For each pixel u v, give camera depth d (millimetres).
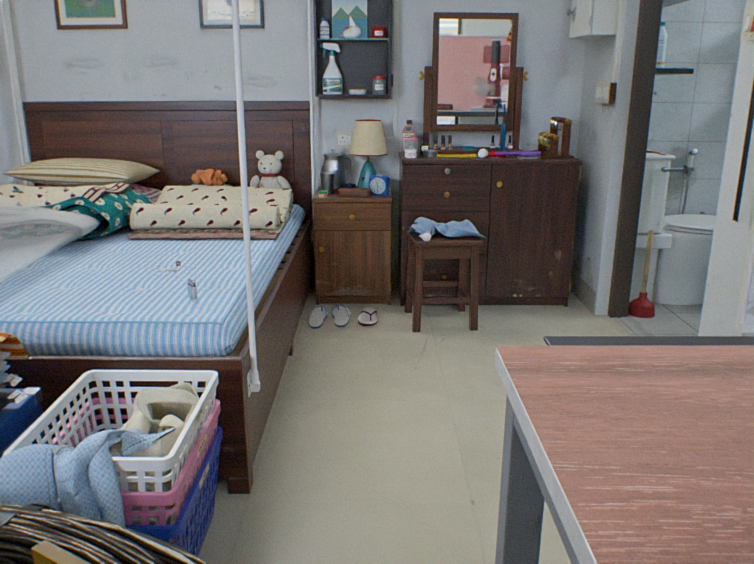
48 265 2288
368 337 2933
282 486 1837
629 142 2950
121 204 2735
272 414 2242
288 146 3468
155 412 1602
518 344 2857
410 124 3353
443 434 2116
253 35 3362
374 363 2658
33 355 1705
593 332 2997
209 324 1744
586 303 3332
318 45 3370
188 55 3391
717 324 2062
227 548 1587
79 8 3317
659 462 396
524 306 3351
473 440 2080
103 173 3050
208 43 3374
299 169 3506
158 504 1269
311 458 1977
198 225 2734
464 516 1709
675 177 3553
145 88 3438
